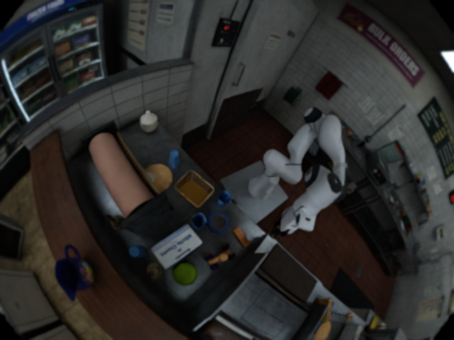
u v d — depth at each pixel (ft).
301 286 2.045
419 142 3.723
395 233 6.592
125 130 2.910
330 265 5.787
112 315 0.804
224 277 2.136
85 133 2.155
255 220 3.253
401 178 5.367
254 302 1.665
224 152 7.244
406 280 4.899
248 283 1.804
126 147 2.285
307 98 7.757
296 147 2.535
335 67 5.557
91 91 1.711
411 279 4.397
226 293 1.584
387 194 5.622
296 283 2.060
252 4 2.423
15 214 2.091
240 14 2.687
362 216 7.118
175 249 1.979
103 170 1.826
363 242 7.210
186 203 2.595
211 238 2.420
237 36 3.408
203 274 2.076
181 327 1.491
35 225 2.639
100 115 2.211
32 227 2.510
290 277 2.099
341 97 6.295
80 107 1.720
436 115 2.210
